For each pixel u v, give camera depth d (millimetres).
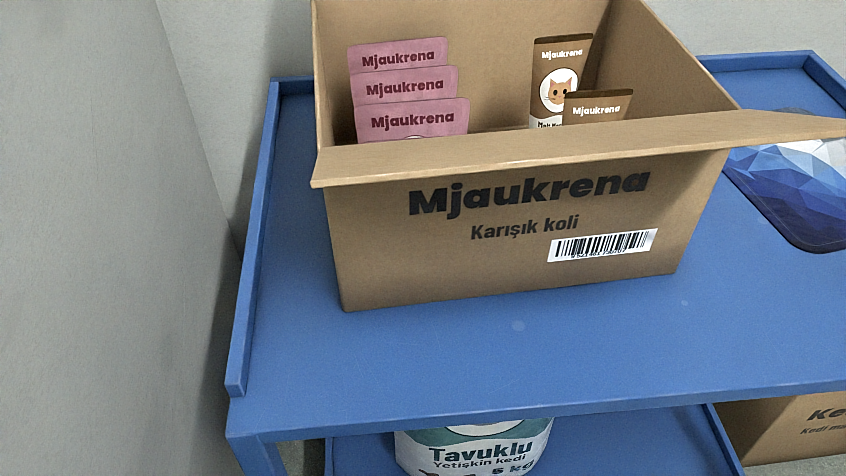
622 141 318
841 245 565
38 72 501
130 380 636
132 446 629
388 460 1040
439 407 452
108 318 595
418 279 495
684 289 531
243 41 841
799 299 523
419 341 493
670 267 535
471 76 638
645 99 557
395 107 485
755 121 354
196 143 927
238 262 1141
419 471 968
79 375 533
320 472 1228
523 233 473
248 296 500
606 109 481
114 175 631
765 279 539
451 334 498
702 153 441
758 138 298
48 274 495
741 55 774
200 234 915
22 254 461
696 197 474
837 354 484
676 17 878
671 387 463
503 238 475
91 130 587
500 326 503
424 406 453
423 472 964
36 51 500
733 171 641
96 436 555
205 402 883
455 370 474
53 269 503
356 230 445
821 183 627
